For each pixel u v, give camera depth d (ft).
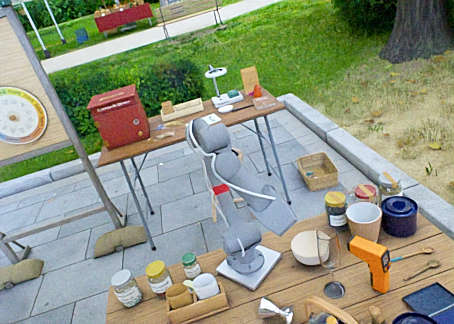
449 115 9.066
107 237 8.582
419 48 12.609
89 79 14.322
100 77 14.294
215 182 3.587
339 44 16.888
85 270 8.245
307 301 2.638
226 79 17.732
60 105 7.413
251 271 3.615
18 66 6.952
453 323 2.723
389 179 3.830
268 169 9.732
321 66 15.444
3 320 7.483
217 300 3.319
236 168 2.905
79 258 8.693
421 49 12.556
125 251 8.498
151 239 8.143
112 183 11.780
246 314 3.283
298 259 3.544
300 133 11.622
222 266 3.809
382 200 3.928
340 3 15.845
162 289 3.602
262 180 9.747
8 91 7.065
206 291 3.297
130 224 9.438
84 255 8.749
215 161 2.874
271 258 3.739
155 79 14.739
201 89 15.654
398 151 8.548
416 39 12.639
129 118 7.186
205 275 3.318
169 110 8.317
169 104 8.254
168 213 9.453
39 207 11.552
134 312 3.622
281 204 2.897
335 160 9.719
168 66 14.903
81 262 8.538
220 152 2.931
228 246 3.478
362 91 11.940
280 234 2.876
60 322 7.048
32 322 7.231
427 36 12.383
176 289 3.310
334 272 3.454
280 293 3.393
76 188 12.104
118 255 8.430
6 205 12.272
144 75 14.788
